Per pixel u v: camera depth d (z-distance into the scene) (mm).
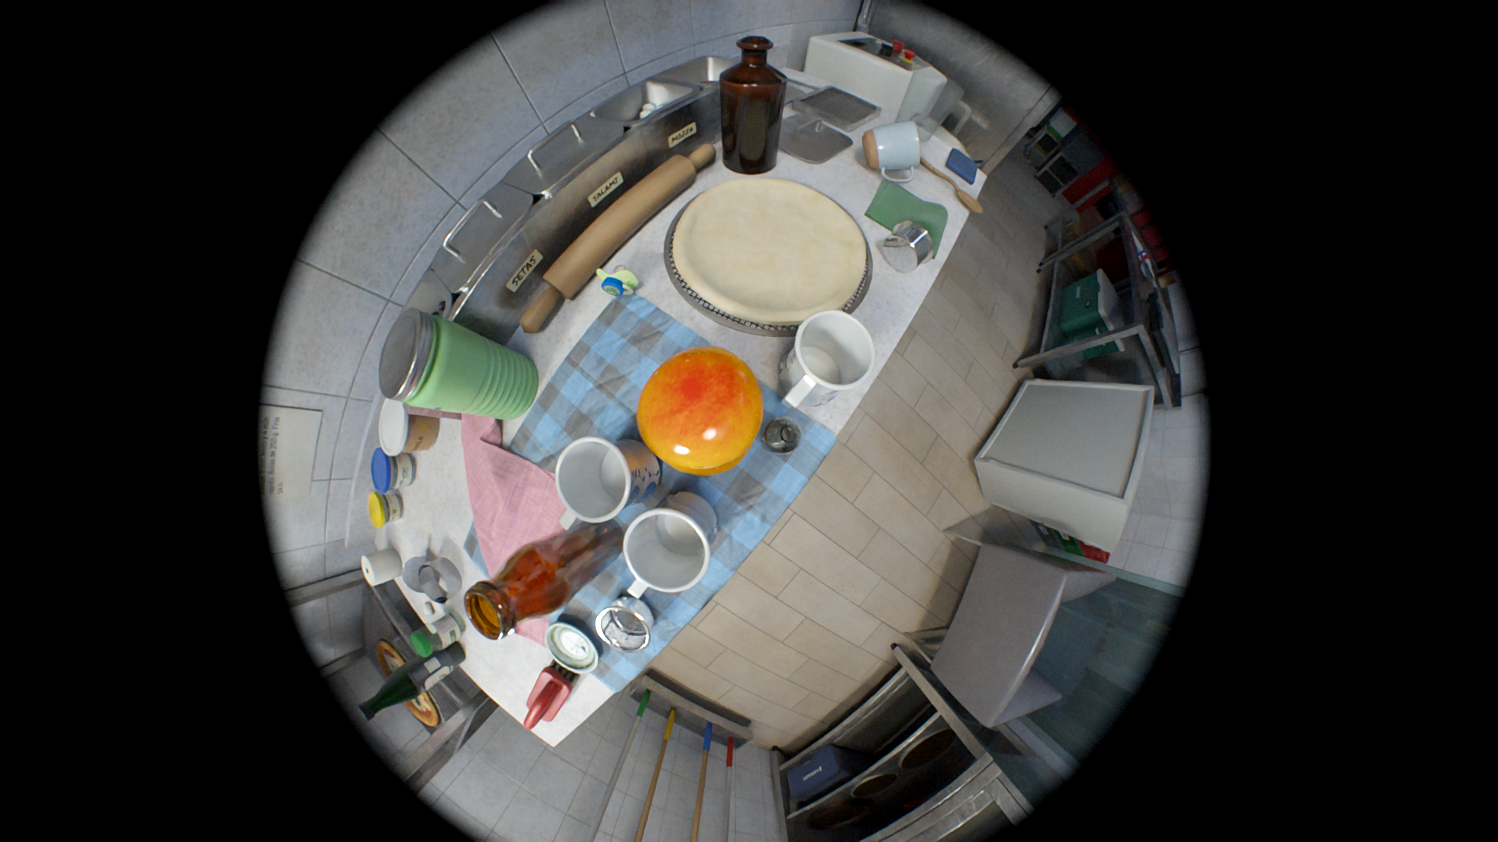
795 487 326
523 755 473
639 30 156
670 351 335
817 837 561
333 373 164
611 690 317
